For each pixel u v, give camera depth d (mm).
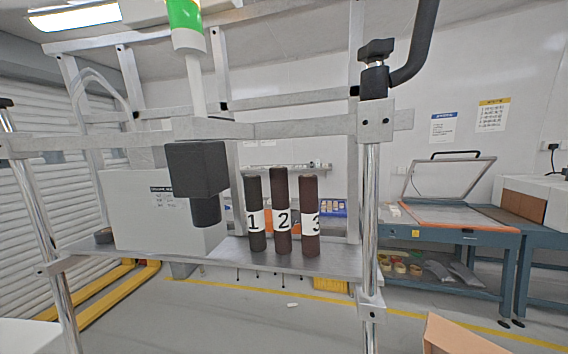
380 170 2305
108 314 2004
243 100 467
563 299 1950
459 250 2157
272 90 2424
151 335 1741
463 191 2155
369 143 297
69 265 572
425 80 2038
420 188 2244
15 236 1898
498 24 1853
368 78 277
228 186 229
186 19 319
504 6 1757
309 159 2483
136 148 400
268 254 475
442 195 2208
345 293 2006
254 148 2636
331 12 1534
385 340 1570
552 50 1817
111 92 2393
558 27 1788
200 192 195
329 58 2203
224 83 470
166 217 417
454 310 1811
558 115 1884
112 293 2152
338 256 452
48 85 2102
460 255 2165
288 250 467
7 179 1856
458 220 1724
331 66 2213
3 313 1870
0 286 1844
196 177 192
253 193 454
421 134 2136
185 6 317
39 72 1865
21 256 1929
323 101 430
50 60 1916
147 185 411
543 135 1930
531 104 1905
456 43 1933
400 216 1839
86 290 2244
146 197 419
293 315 1802
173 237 423
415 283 1792
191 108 505
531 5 1788
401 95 2109
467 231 1578
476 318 1744
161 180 400
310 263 433
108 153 2551
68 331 590
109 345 1708
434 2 251
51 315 1978
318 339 1591
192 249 417
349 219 462
